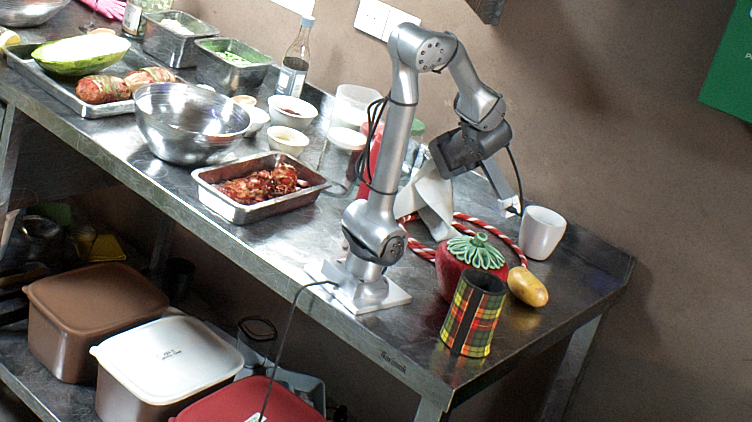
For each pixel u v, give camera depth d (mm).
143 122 2193
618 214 2207
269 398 2387
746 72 1896
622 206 2201
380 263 1833
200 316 2919
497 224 2298
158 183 2119
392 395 2617
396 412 2612
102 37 2657
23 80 2460
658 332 2163
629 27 2172
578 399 2288
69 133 2295
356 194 2280
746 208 2036
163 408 2314
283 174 2188
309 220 2115
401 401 2600
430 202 2137
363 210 1866
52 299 2560
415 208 2192
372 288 1862
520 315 1946
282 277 1905
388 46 1773
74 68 2478
